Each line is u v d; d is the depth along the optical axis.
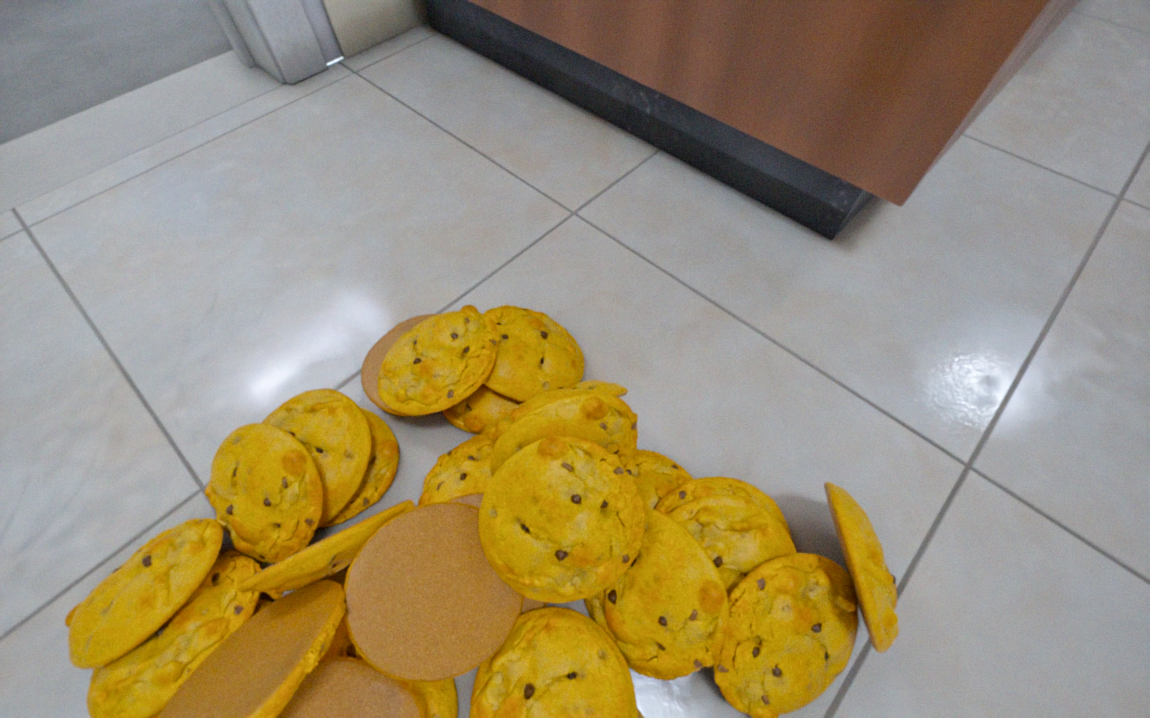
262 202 0.580
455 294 0.504
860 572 0.272
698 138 0.570
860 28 0.381
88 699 0.293
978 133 0.629
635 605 0.307
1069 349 0.459
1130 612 0.346
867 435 0.418
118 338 0.481
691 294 0.499
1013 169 0.593
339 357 0.466
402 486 0.400
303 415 0.380
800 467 0.404
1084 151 0.608
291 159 0.620
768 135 0.488
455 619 0.302
